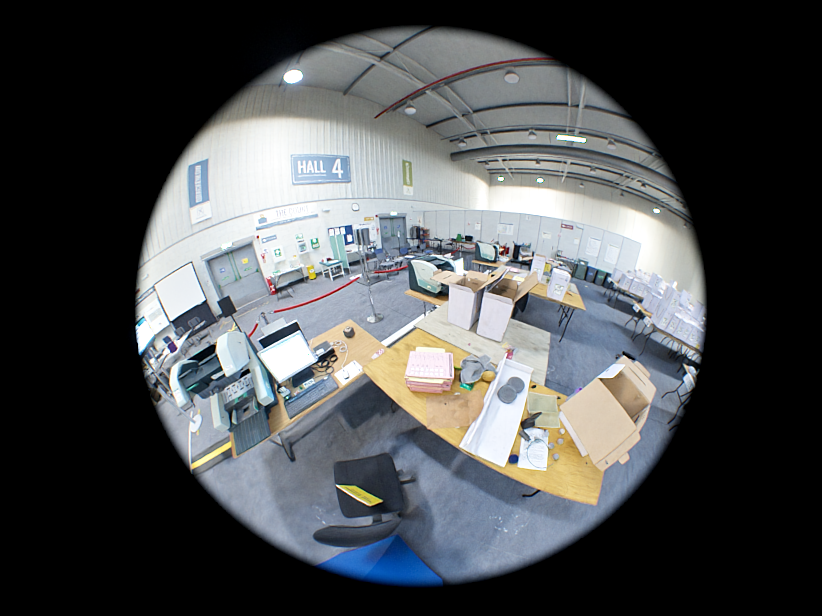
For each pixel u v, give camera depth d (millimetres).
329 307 3555
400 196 7837
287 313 3353
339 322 2997
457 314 1527
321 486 718
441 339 1433
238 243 3164
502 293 1466
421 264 2077
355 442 1167
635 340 1737
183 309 1758
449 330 1533
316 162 4044
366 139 4947
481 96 3397
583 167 6853
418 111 5089
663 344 1243
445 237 9456
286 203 4019
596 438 299
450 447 1144
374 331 2741
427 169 8378
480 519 521
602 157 3226
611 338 2001
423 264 2056
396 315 3178
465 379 1016
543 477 394
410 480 830
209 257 2417
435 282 2052
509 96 2908
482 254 3888
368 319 3035
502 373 1016
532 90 2004
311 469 836
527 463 490
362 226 6851
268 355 816
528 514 443
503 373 1015
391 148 6060
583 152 3893
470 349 1294
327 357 1261
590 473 285
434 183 9372
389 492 583
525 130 5292
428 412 840
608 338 2023
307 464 868
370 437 1230
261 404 683
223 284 3143
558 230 5280
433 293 2168
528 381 921
